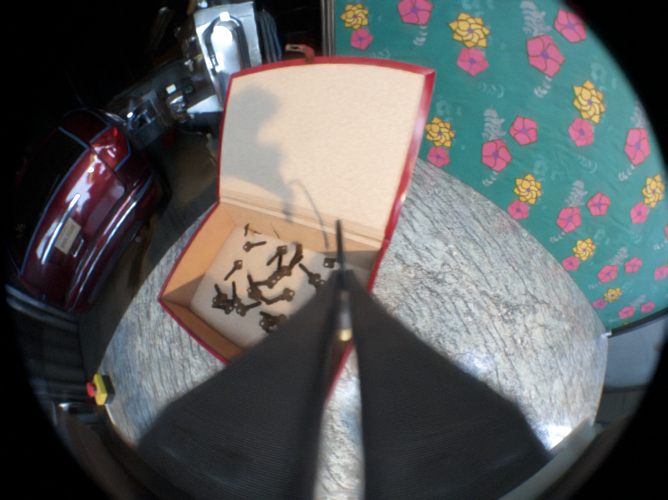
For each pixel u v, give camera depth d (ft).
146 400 0.543
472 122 0.984
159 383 0.644
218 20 1.266
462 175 1.426
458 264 1.069
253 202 0.897
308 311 0.181
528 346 0.746
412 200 1.326
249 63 2.989
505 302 0.922
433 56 0.729
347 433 0.635
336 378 0.559
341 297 0.349
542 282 0.961
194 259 0.902
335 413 0.693
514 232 1.204
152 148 9.814
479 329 0.860
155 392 0.601
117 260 2.795
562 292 0.889
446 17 0.383
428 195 1.359
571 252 0.853
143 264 3.954
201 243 0.930
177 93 8.299
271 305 0.938
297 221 0.870
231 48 2.362
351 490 0.428
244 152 0.785
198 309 0.905
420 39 0.653
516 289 0.958
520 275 1.008
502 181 1.147
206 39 1.527
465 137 1.130
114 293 3.349
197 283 0.965
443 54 0.670
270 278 1.005
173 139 8.874
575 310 0.774
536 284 0.959
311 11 12.362
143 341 0.766
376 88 0.510
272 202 0.862
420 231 1.189
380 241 0.784
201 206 4.979
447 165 1.466
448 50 0.619
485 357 0.772
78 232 1.322
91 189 1.404
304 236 0.962
